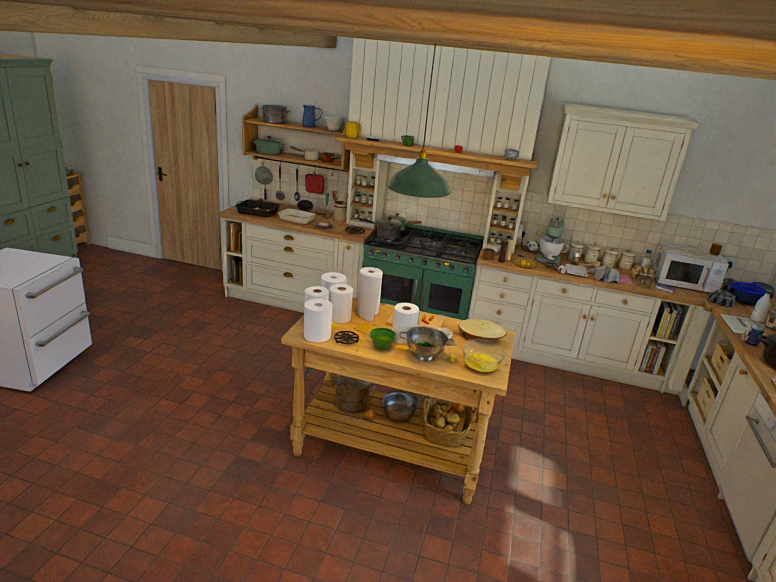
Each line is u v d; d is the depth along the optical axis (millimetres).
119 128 5755
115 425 3615
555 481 3508
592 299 4428
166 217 6016
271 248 5103
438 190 2725
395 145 4404
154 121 5608
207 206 5813
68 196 6292
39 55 5696
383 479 3390
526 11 337
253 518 3027
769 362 3288
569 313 4535
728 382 3639
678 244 4558
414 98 4365
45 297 3735
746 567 3013
